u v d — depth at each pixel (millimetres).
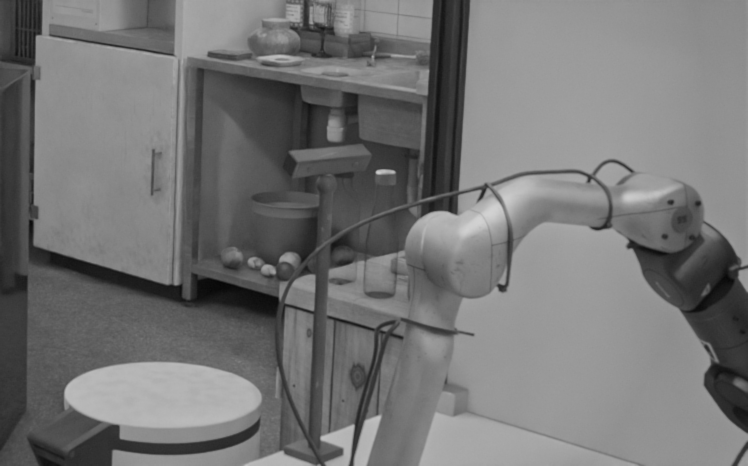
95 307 5850
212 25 5840
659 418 2244
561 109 2302
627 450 2284
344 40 5792
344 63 5667
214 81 5890
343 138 5506
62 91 6159
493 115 2383
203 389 2905
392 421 1470
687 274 1559
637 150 2225
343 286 2847
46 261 6454
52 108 6209
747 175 2117
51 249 6302
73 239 6206
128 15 6125
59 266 6386
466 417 2446
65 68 6133
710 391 1666
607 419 2302
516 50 2343
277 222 5796
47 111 6231
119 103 5948
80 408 2823
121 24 6107
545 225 2341
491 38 2371
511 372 2408
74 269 6339
